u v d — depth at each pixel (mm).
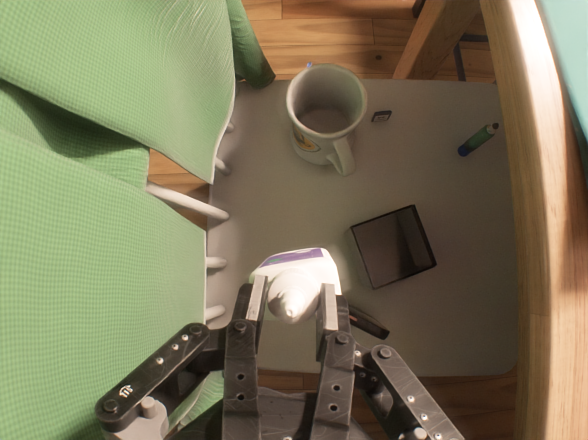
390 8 1048
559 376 204
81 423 174
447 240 500
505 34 251
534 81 232
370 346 485
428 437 120
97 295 209
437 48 560
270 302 196
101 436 183
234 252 510
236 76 542
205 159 405
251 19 1060
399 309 490
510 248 495
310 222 512
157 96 271
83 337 195
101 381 203
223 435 108
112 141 247
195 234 383
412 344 483
